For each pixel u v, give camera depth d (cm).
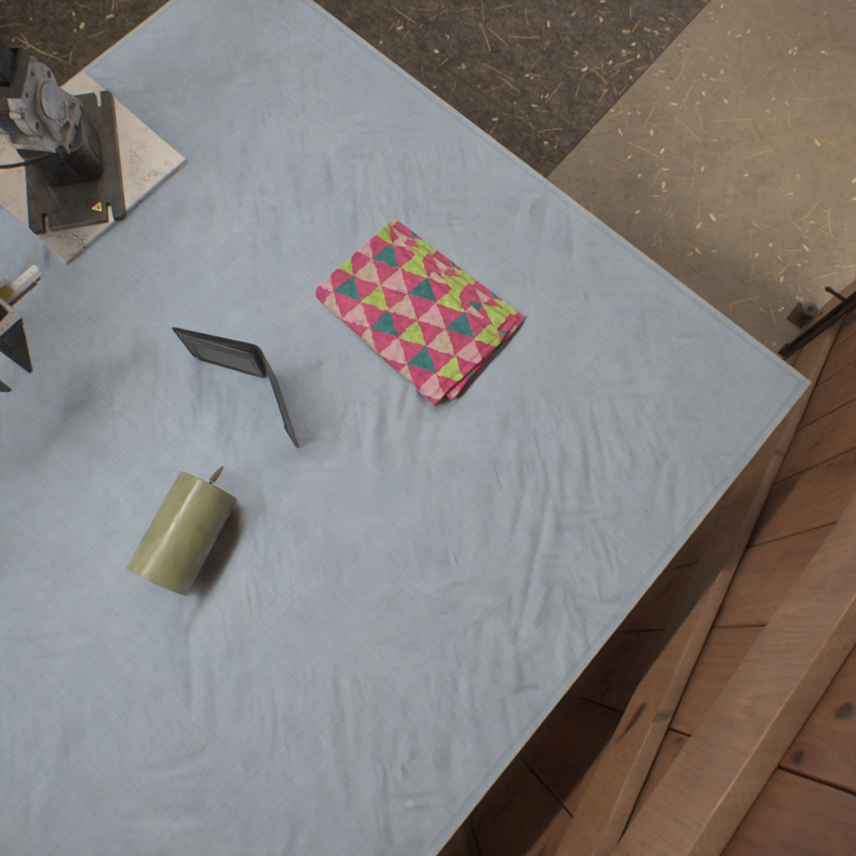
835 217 195.3
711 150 200.6
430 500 91.9
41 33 208.0
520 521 91.3
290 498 91.7
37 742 83.4
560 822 92.0
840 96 206.3
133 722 84.1
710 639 91.5
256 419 94.5
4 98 85.4
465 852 116.2
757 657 69.5
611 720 103.4
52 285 99.3
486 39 209.9
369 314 97.1
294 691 85.3
